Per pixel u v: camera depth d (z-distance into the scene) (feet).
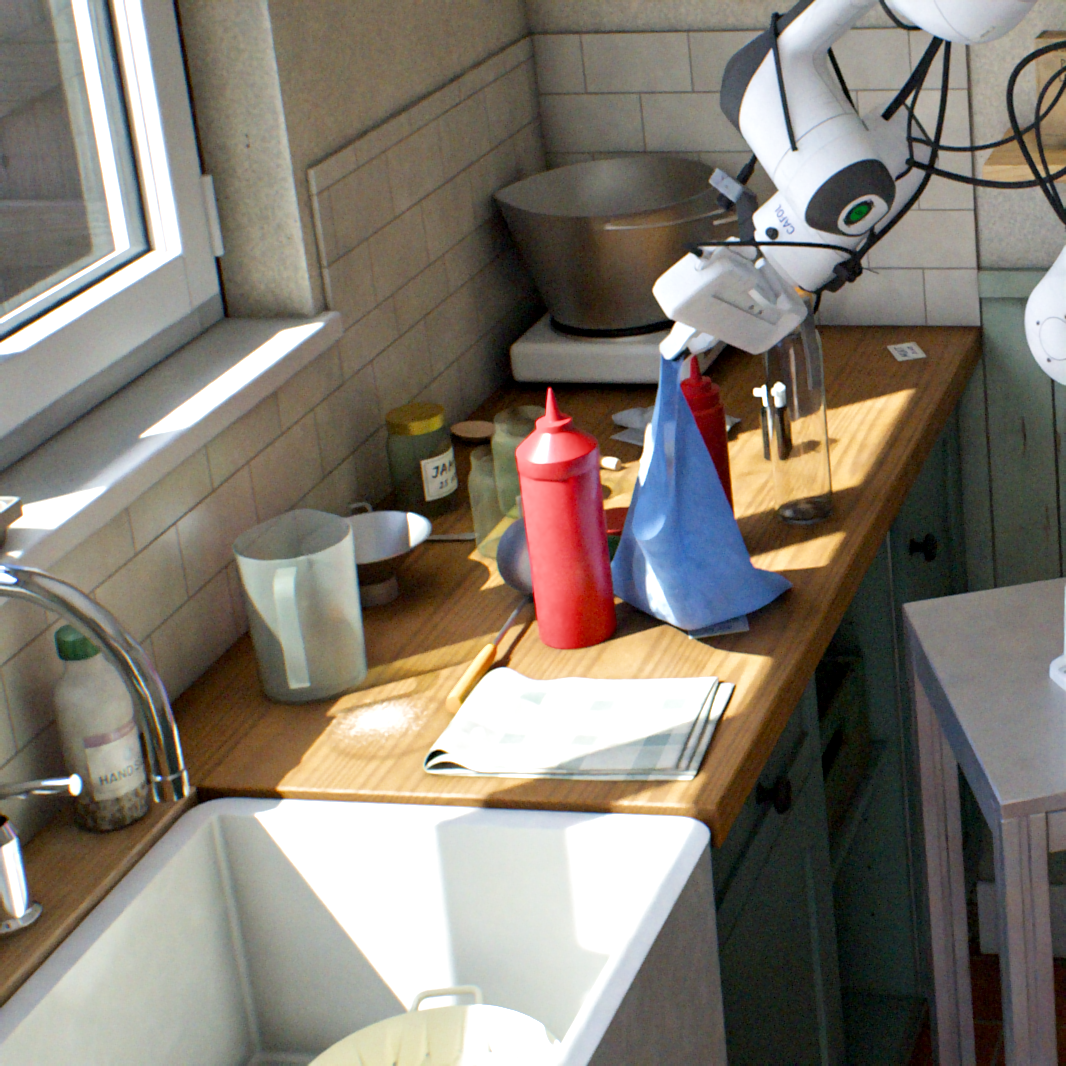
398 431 8.646
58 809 6.858
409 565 8.367
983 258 10.365
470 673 7.403
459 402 9.627
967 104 10.120
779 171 7.000
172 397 7.727
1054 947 11.404
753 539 8.419
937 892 8.026
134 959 6.471
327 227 8.467
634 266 9.689
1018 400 10.531
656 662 7.558
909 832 10.026
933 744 7.875
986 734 6.950
